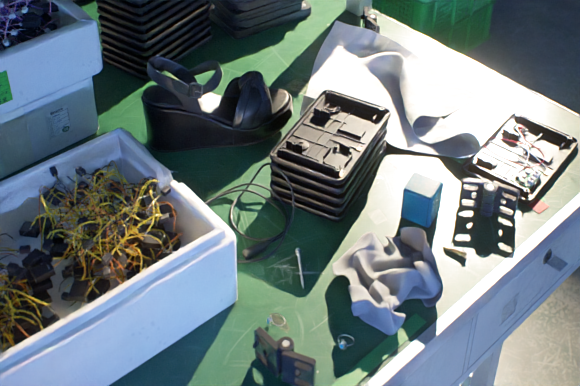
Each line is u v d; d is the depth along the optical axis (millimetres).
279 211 1078
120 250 909
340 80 1339
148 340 863
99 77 1343
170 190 940
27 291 867
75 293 856
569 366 1871
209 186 1118
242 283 972
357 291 917
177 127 1154
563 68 2943
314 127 1122
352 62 1386
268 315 932
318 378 862
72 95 1154
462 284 974
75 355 794
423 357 908
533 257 1042
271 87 1323
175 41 1362
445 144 1197
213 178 1132
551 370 1862
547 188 1122
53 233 874
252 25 1455
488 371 1611
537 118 1259
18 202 973
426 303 947
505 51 3038
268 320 913
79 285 865
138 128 1227
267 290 963
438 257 1011
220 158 1169
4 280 940
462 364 1024
